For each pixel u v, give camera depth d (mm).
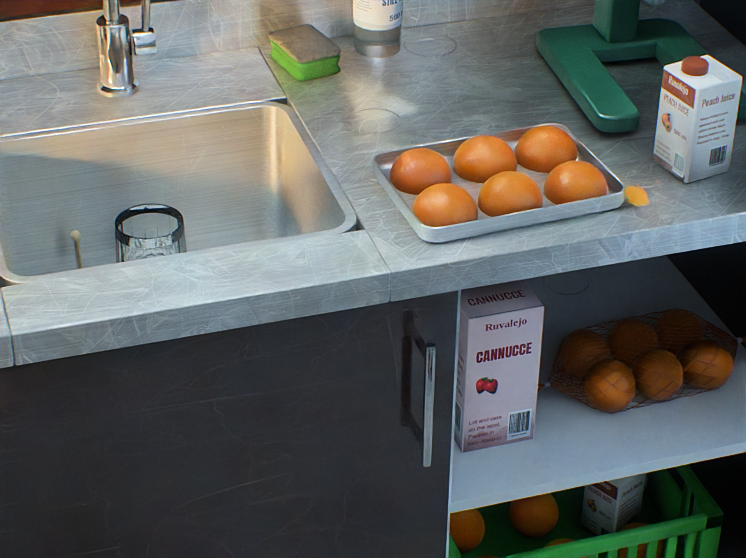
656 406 2222
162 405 1799
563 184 1863
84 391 1758
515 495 2086
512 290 2075
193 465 1857
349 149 1983
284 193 2128
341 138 2006
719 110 1884
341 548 1995
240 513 1916
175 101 2083
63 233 2087
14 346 1672
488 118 2051
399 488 1971
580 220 1852
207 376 1796
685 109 1880
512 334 2054
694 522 2352
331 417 1880
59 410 1762
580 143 1958
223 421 1836
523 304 2050
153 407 1797
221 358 1789
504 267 1806
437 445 1952
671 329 2269
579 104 2059
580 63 2113
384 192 1900
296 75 2128
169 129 2057
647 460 2128
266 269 1765
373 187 1909
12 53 2114
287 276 1754
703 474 2530
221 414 1830
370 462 1934
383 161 1940
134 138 2049
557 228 1838
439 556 2053
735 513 2446
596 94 2042
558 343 2341
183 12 2155
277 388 1834
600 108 2011
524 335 2061
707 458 2155
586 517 2542
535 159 1929
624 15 2145
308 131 2021
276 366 1817
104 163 2054
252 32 2200
